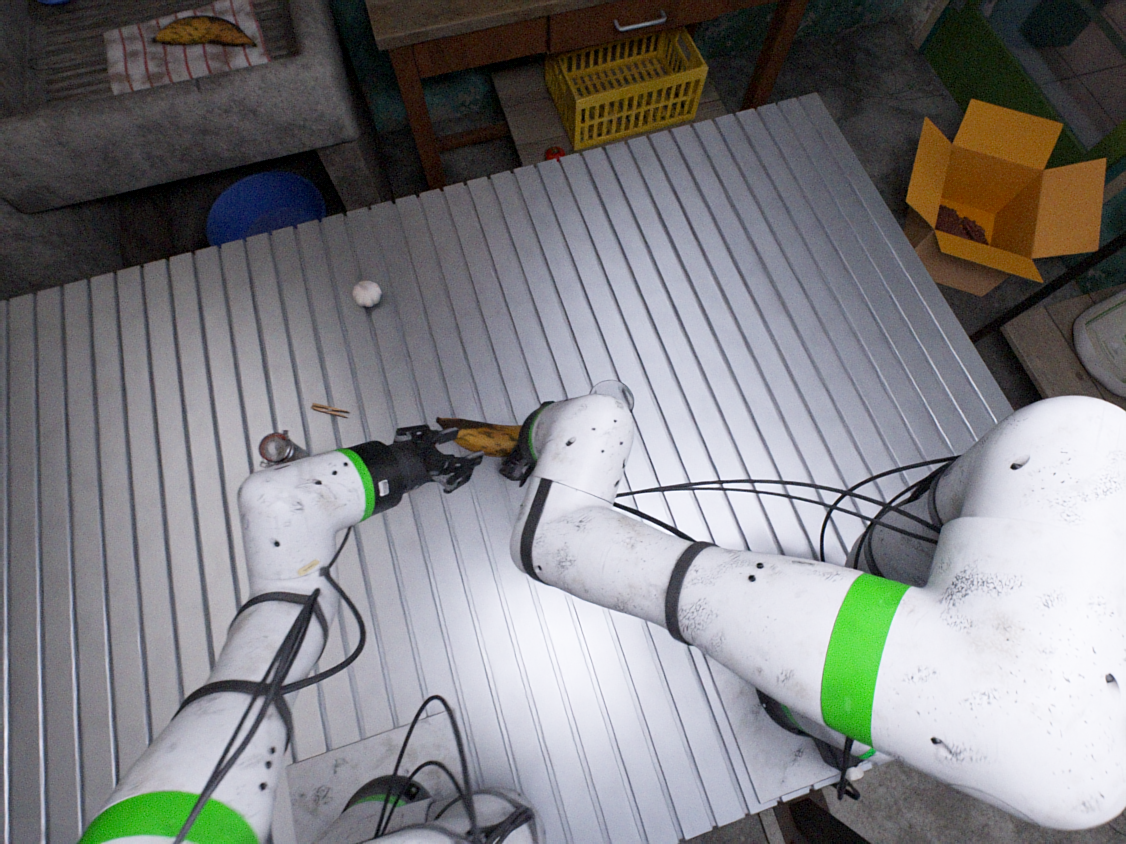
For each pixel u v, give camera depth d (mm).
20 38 1345
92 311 1158
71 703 921
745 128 1309
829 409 1083
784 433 1068
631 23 1401
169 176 1297
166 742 452
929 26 2264
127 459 1058
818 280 1176
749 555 503
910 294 1165
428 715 925
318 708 918
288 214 2082
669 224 1222
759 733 896
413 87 1399
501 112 2242
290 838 860
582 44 1416
